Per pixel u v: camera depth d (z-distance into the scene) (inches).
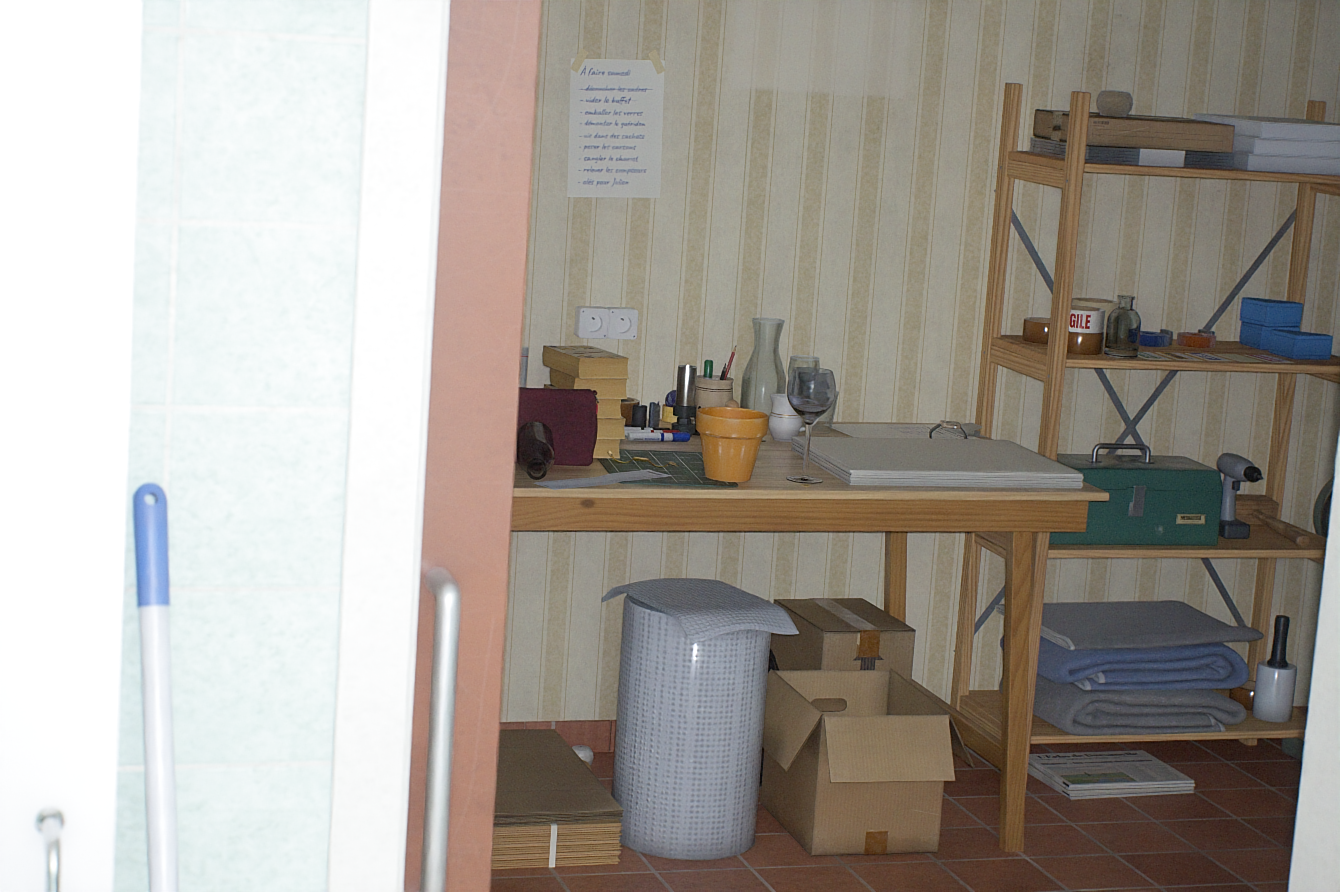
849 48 229.81
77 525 70.60
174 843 81.99
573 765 214.41
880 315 235.28
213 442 84.11
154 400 83.30
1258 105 242.61
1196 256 243.56
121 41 68.64
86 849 72.29
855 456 210.50
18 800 71.49
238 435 84.30
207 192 82.61
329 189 83.73
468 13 88.63
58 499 70.32
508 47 89.25
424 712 92.70
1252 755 248.09
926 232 235.13
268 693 86.16
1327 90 244.44
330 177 83.67
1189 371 245.54
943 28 232.06
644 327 228.91
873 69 230.82
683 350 230.36
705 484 199.98
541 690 232.22
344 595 85.84
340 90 83.26
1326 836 101.46
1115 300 241.92
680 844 206.81
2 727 70.99
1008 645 211.64
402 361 84.97
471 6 88.62
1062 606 240.53
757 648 206.57
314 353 84.55
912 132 232.99
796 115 229.49
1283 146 227.54
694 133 227.04
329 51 82.93
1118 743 249.05
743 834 209.15
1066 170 221.36
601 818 204.10
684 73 225.80
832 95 230.14
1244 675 233.64
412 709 92.55
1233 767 243.64
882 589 240.27
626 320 227.25
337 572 86.10
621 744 209.98
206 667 85.38
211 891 86.81
